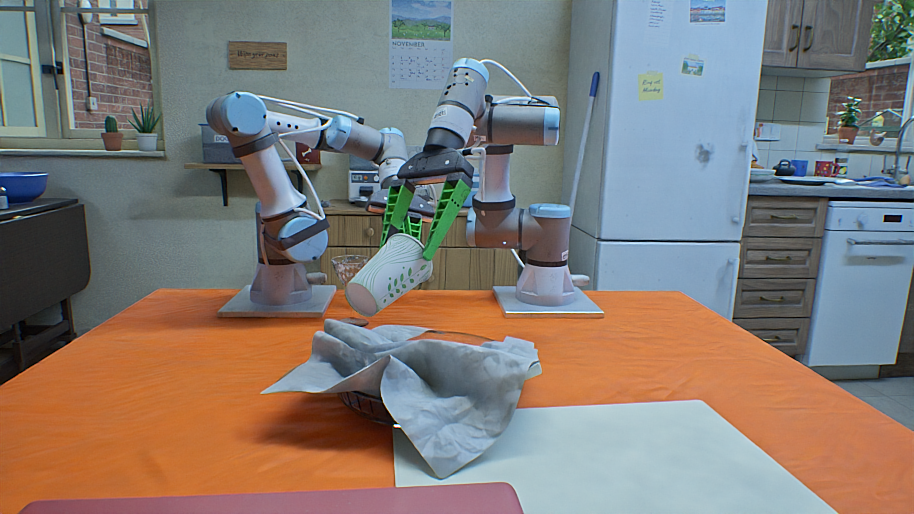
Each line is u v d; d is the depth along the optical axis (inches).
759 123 108.65
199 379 33.52
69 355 36.36
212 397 31.31
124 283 110.84
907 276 99.34
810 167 118.35
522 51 108.82
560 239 47.94
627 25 84.32
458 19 106.63
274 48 104.31
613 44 85.14
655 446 27.22
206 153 100.07
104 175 106.49
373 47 106.29
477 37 107.58
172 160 107.09
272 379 33.85
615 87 86.00
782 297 98.64
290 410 30.13
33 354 96.24
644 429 28.83
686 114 87.78
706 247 92.44
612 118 86.90
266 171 40.48
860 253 97.59
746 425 29.64
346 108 108.06
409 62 107.27
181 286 111.96
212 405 30.39
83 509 5.53
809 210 96.39
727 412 31.05
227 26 103.28
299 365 33.91
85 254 106.80
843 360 101.53
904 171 116.22
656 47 85.34
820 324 99.63
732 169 90.20
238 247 111.45
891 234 97.42
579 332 43.51
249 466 24.94
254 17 103.39
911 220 96.89
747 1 85.15
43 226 93.89
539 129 37.32
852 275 98.29
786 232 96.49
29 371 33.74
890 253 98.13
